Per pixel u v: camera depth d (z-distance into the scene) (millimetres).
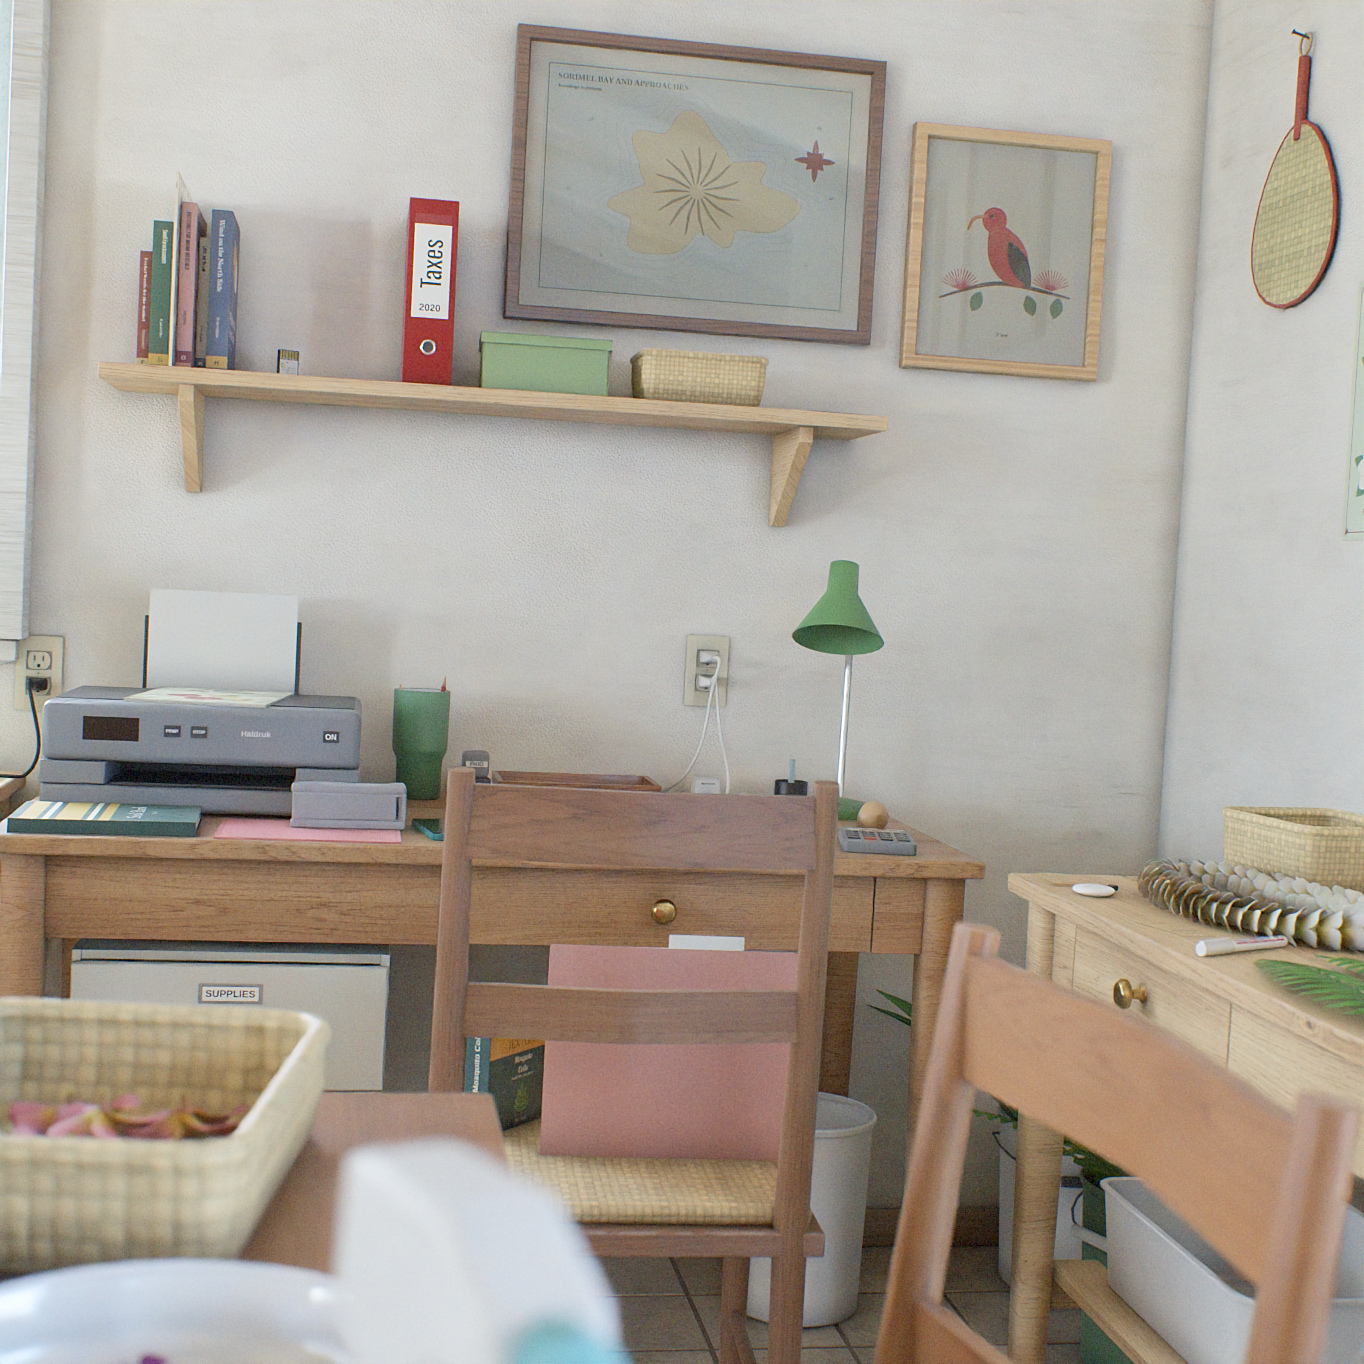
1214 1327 2045
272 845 2345
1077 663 3161
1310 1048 1724
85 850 2307
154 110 2859
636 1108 2078
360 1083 2437
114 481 2882
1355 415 2620
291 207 2901
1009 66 3079
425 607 2973
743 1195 1971
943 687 3124
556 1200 1924
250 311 2900
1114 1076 939
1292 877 2270
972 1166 3183
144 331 2762
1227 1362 2016
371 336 2933
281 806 2555
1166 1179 877
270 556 2928
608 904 2462
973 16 3064
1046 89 3092
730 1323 2291
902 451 3088
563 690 3017
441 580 2974
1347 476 2635
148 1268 769
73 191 2846
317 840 2368
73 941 2826
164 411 2888
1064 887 2320
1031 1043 1013
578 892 2454
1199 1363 2086
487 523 2981
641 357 2840
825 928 1873
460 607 2982
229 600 2811
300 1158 1075
